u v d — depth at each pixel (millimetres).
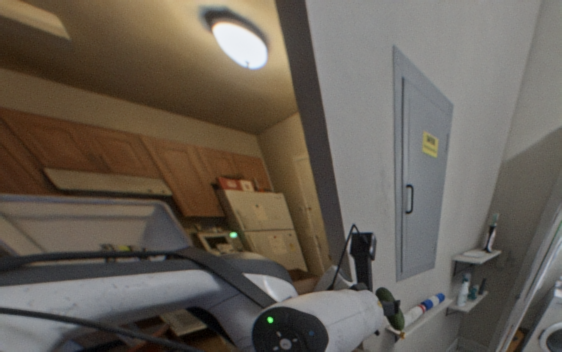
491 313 1776
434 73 564
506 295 1613
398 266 779
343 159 452
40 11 1056
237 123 2381
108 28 1157
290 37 358
